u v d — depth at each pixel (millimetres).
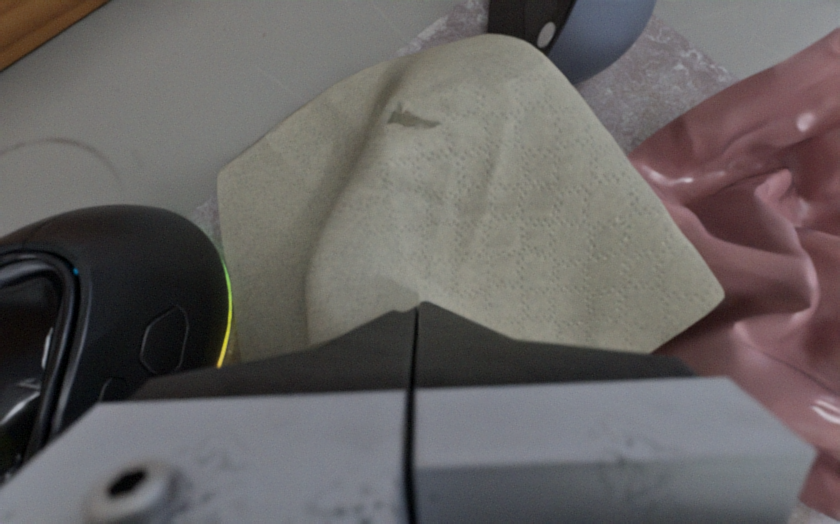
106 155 181
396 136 114
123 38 196
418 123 115
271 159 174
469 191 121
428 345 64
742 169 165
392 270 118
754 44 191
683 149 161
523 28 154
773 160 162
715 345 113
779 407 98
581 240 127
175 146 181
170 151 181
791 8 196
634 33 152
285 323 159
